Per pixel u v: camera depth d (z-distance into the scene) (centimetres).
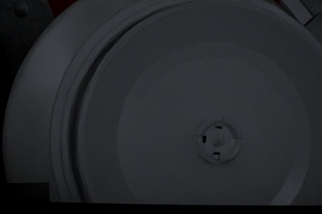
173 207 6.7
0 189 6.7
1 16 31.8
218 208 6.7
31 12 31.3
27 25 31.5
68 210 6.5
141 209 6.6
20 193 6.4
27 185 6.9
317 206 6.8
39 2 31.1
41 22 31.3
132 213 6.4
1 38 32.0
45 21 31.2
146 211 6.5
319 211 6.6
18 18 31.6
